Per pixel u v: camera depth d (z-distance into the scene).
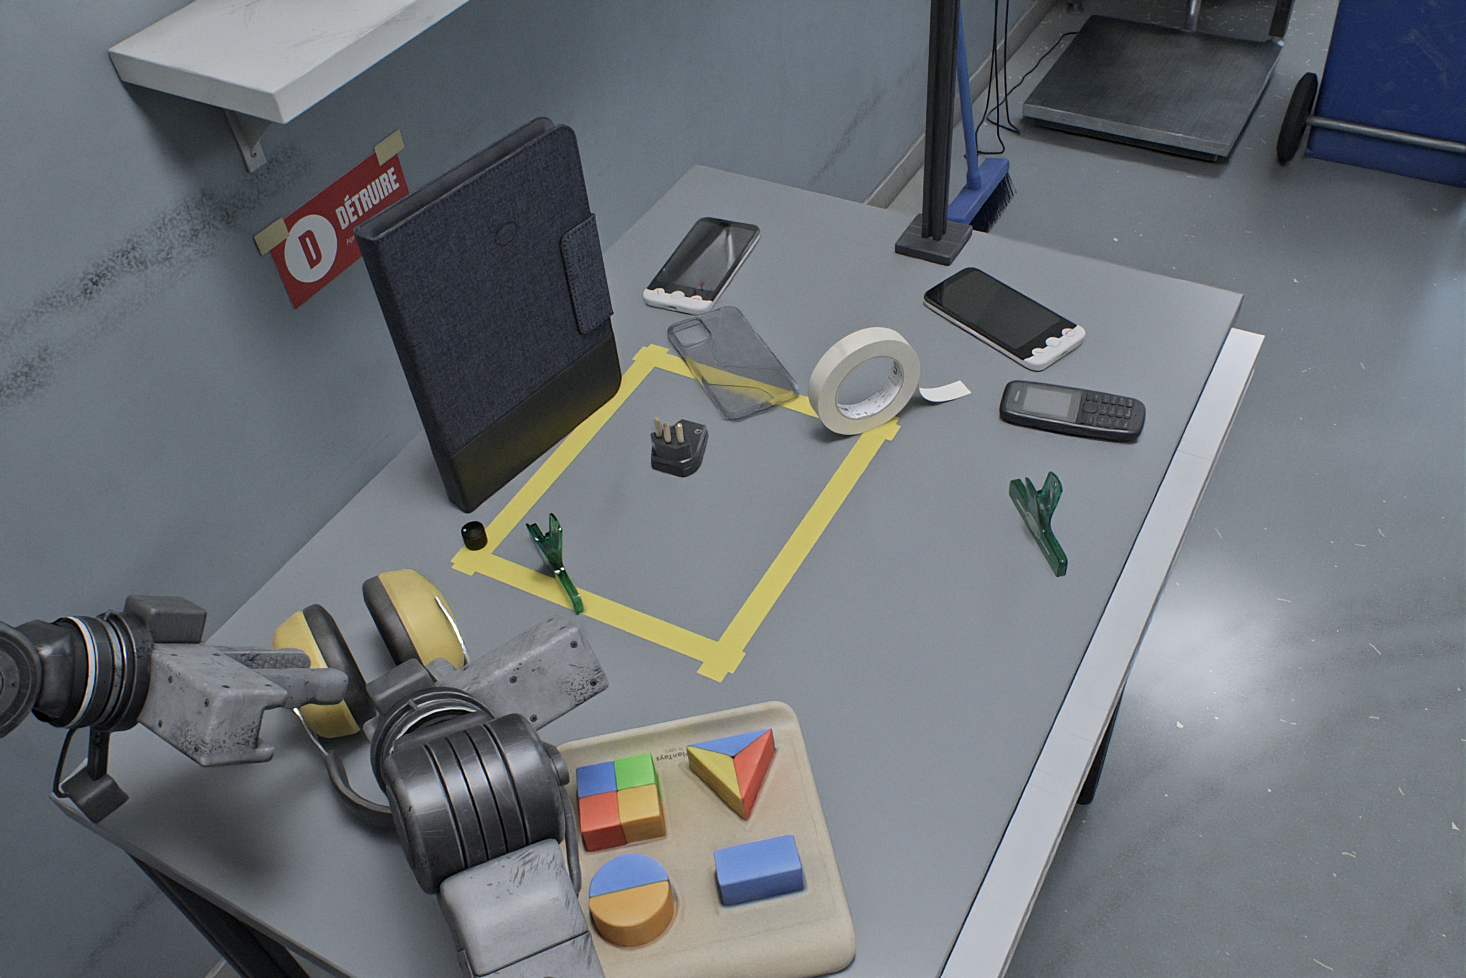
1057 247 2.721
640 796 0.782
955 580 0.933
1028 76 3.249
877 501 0.995
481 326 0.932
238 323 1.311
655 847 0.782
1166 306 1.142
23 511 1.158
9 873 1.279
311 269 1.376
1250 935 1.638
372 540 1.002
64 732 1.283
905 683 0.872
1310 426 2.287
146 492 1.276
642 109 1.855
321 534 1.010
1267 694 1.894
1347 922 1.642
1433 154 2.755
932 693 0.865
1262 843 1.727
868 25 2.471
